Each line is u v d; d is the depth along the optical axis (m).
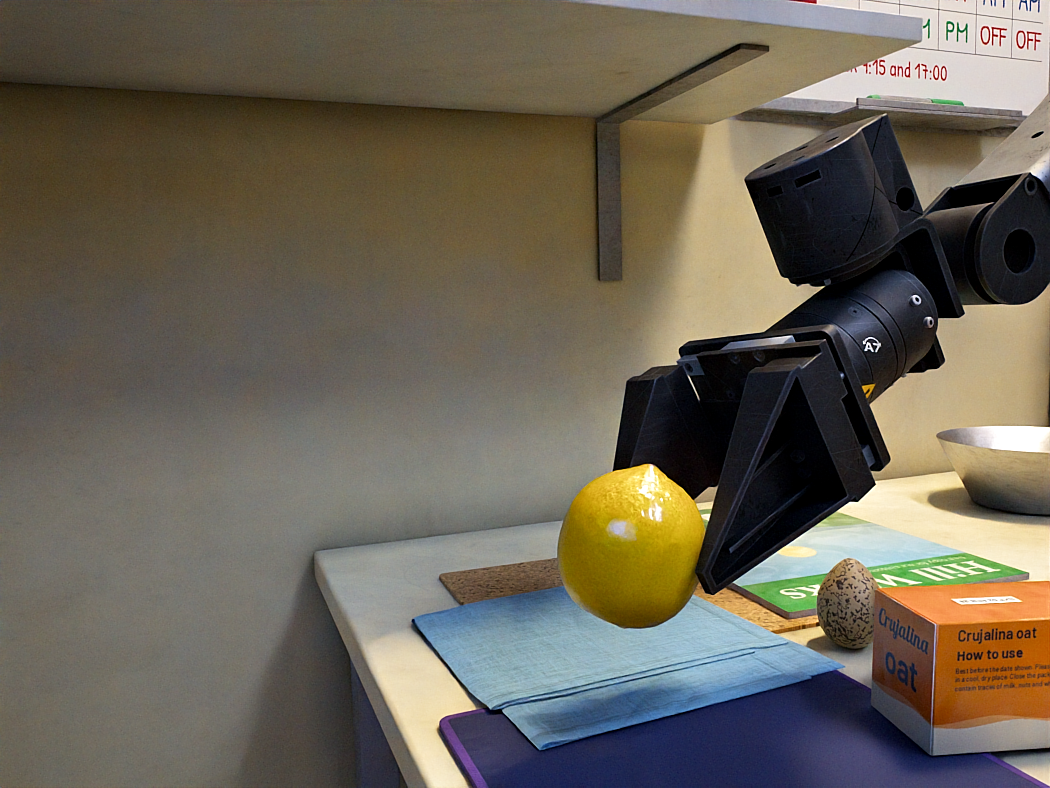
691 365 0.440
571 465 0.865
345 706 0.801
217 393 0.737
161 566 0.732
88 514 0.708
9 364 0.678
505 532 0.819
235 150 0.726
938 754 0.382
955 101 0.958
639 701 0.442
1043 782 0.368
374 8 0.524
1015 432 0.939
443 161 0.792
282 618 0.773
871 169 0.412
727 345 0.412
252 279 0.739
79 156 0.684
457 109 0.792
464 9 0.530
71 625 0.710
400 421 0.797
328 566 0.724
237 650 0.761
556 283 0.843
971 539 0.746
